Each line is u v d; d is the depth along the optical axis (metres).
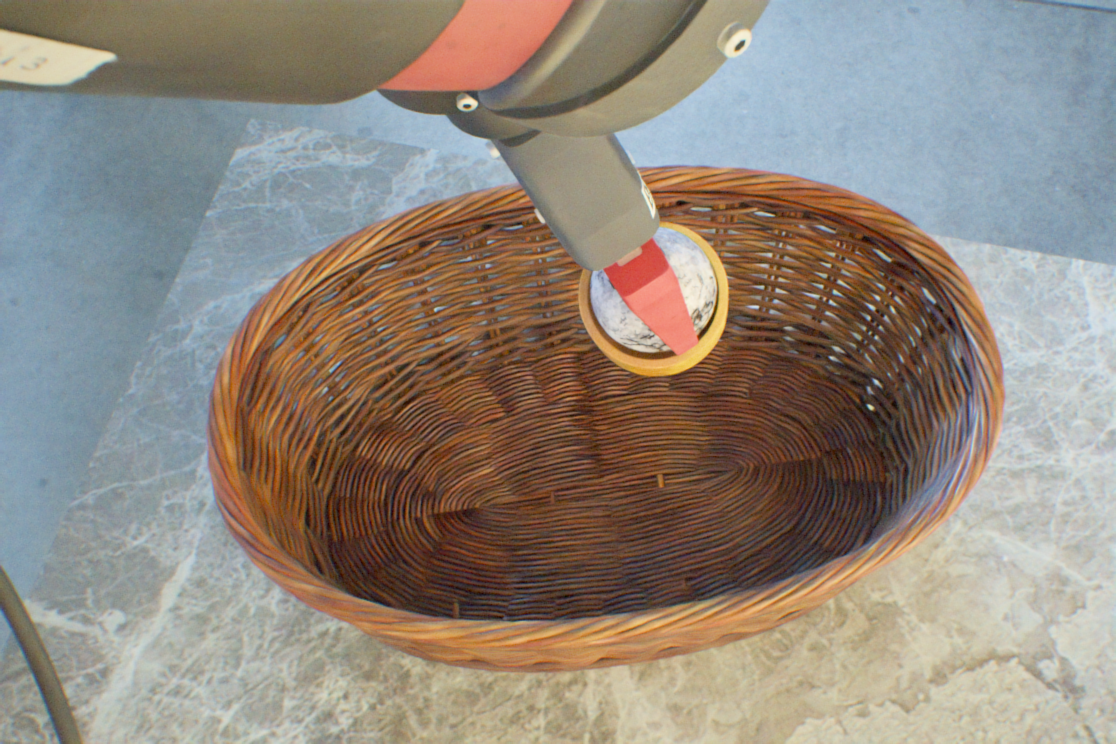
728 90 2.080
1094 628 0.756
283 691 0.747
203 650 0.760
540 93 0.246
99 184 2.014
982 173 1.990
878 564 0.640
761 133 2.036
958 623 0.759
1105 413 0.823
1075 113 2.043
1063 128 2.029
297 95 0.209
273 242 0.899
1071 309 0.860
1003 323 0.856
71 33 0.165
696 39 0.258
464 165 0.928
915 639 0.755
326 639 0.762
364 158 0.933
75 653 0.761
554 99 0.257
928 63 2.099
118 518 0.801
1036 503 0.794
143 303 1.907
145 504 0.806
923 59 2.103
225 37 0.180
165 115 2.078
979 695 0.738
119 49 0.172
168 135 2.058
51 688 0.306
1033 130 2.029
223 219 0.909
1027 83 2.075
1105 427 0.818
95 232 1.970
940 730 0.729
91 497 0.809
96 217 1.983
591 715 0.737
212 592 0.777
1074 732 0.727
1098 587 0.768
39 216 1.987
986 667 0.746
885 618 0.761
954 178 1.987
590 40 0.234
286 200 0.916
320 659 0.756
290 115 2.073
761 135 2.035
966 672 0.745
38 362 1.862
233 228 0.905
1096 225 1.940
